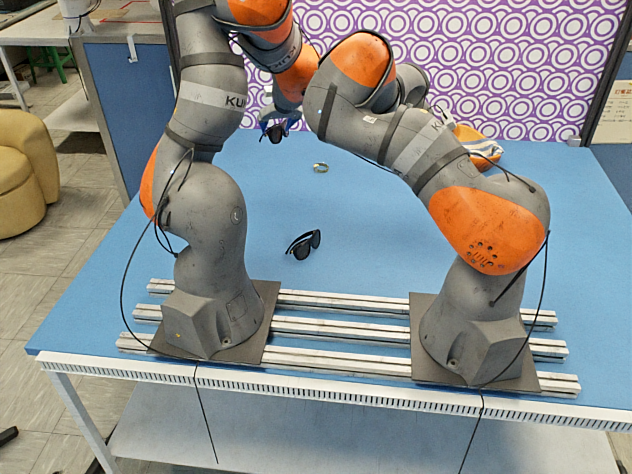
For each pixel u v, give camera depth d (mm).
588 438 1700
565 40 1817
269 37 977
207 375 1191
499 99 1988
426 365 1142
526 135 2069
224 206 977
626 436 1942
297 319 1268
